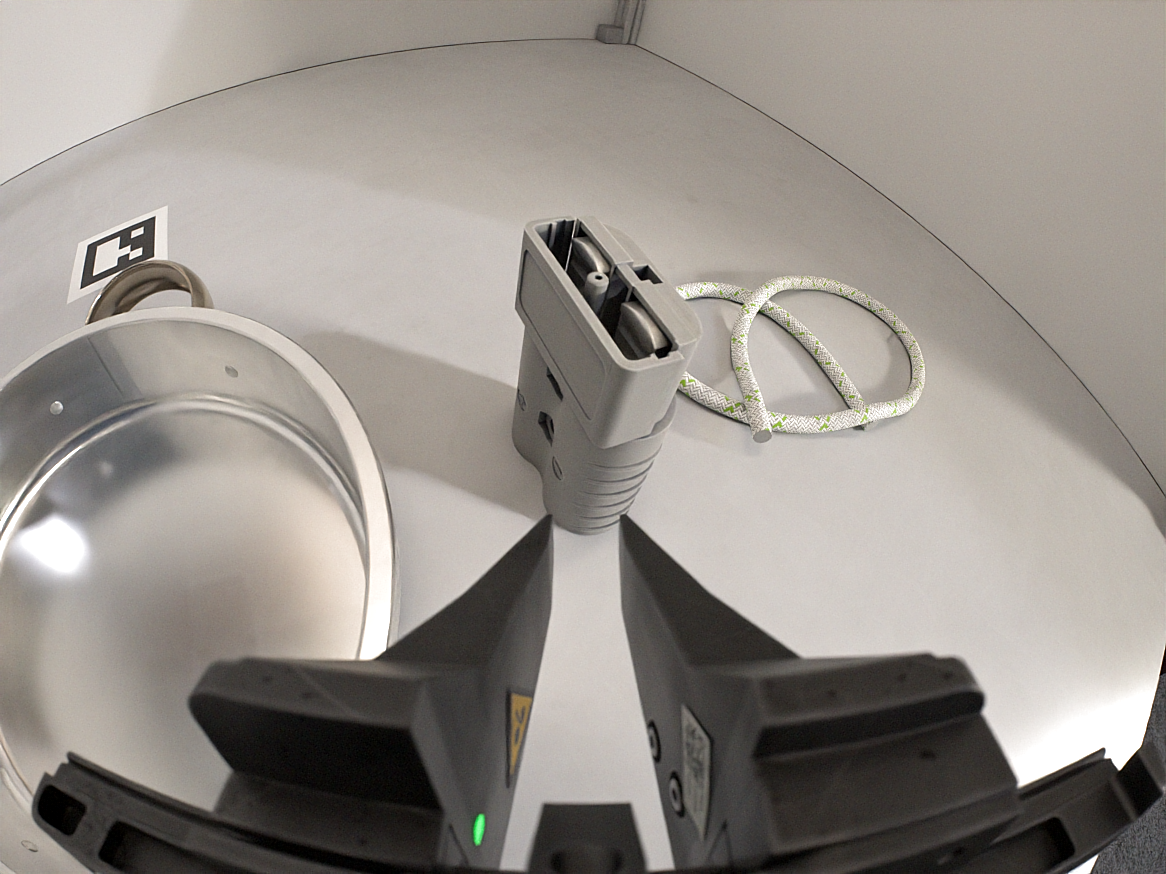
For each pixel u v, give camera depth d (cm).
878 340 35.6
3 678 12.9
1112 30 22.2
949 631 22.9
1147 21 18.3
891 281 41.3
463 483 23.7
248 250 30.6
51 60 28.9
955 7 34.7
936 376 34.7
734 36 58.6
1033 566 26.1
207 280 28.5
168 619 17.2
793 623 22.2
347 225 33.2
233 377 21.6
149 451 21.1
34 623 14.9
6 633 14.1
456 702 5.8
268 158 37.7
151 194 33.4
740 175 47.1
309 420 21.3
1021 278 43.4
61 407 18.4
